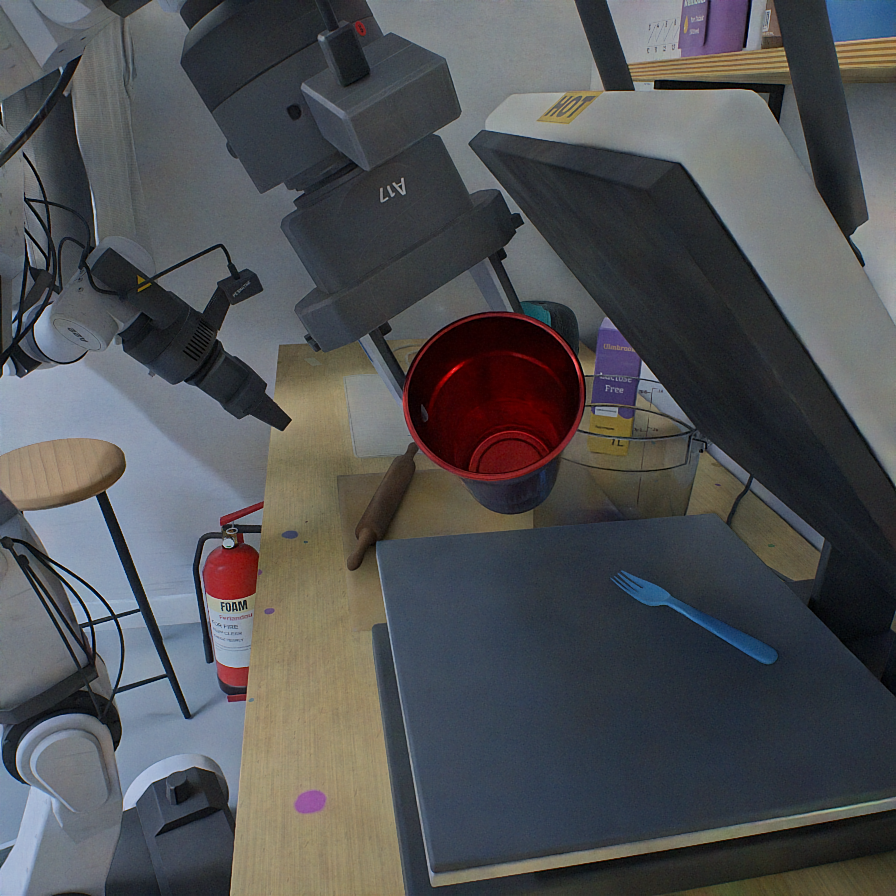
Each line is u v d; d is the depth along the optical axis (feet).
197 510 6.769
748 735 1.811
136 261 2.762
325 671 2.635
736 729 1.828
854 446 1.252
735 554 2.546
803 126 1.224
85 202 5.058
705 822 1.592
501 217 1.258
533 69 5.754
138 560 6.870
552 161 1.424
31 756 3.012
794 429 1.337
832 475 1.349
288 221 1.187
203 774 4.735
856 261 1.109
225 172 5.682
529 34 5.648
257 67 1.035
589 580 2.402
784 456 1.613
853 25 2.343
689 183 1.024
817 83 1.162
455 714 1.871
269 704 2.485
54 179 4.480
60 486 5.062
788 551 3.367
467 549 2.562
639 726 1.838
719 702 1.912
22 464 5.359
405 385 1.282
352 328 1.211
